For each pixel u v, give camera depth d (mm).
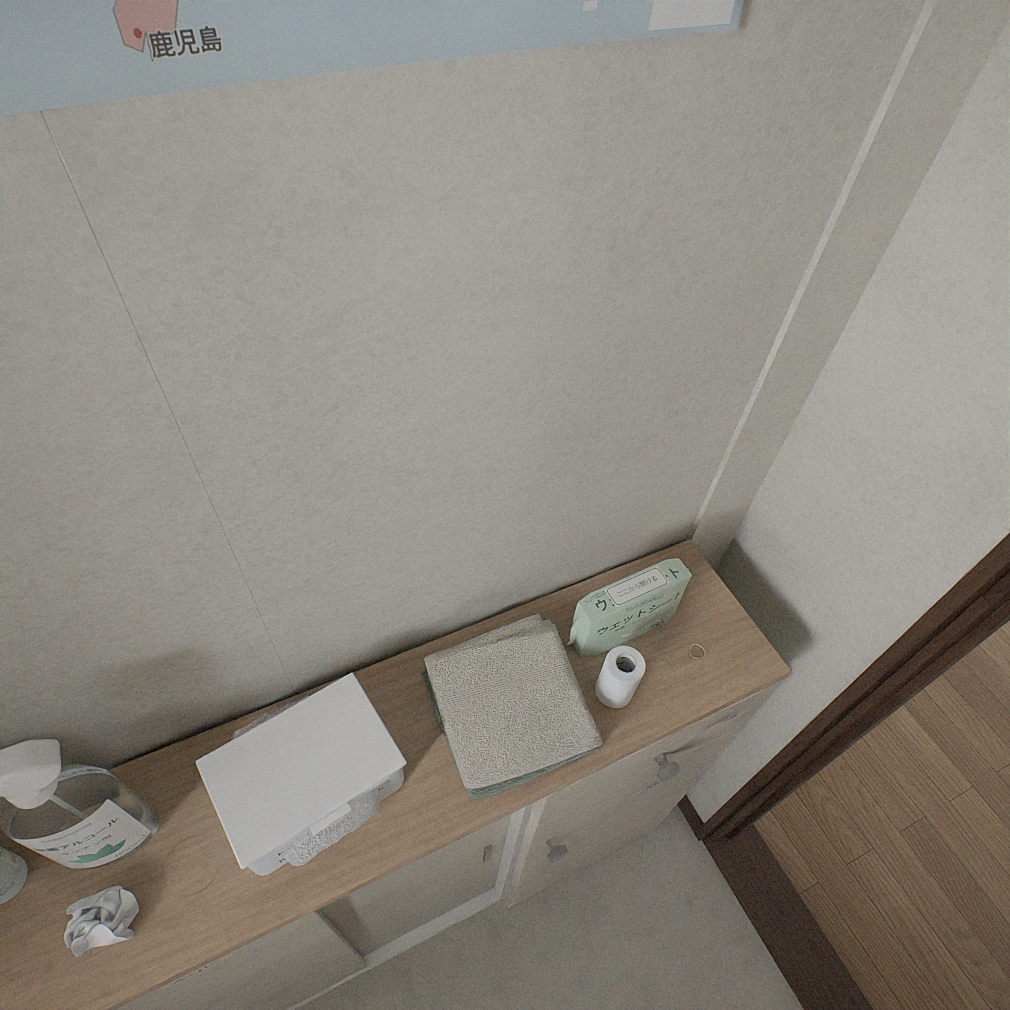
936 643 795
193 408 474
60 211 353
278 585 660
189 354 443
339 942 986
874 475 777
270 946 823
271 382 487
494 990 1316
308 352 482
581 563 909
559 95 424
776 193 567
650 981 1337
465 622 887
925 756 1633
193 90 340
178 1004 834
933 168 613
